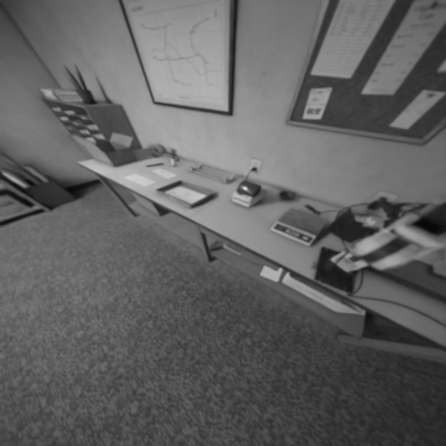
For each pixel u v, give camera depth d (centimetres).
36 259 144.8
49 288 125.9
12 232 167.7
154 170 121.1
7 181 178.4
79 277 133.9
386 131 59.8
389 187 73.5
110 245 160.9
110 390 86.5
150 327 109.3
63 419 78.5
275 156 93.1
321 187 91.8
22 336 102.3
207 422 79.9
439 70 45.0
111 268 141.6
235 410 83.2
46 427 76.4
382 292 55.4
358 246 34.1
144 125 138.6
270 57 62.9
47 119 174.2
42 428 76.2
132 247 160.3
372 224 52.4
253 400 86.2
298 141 80.2
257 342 105.8
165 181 108.8
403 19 42.5
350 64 52.8
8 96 148.7
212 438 76.3
